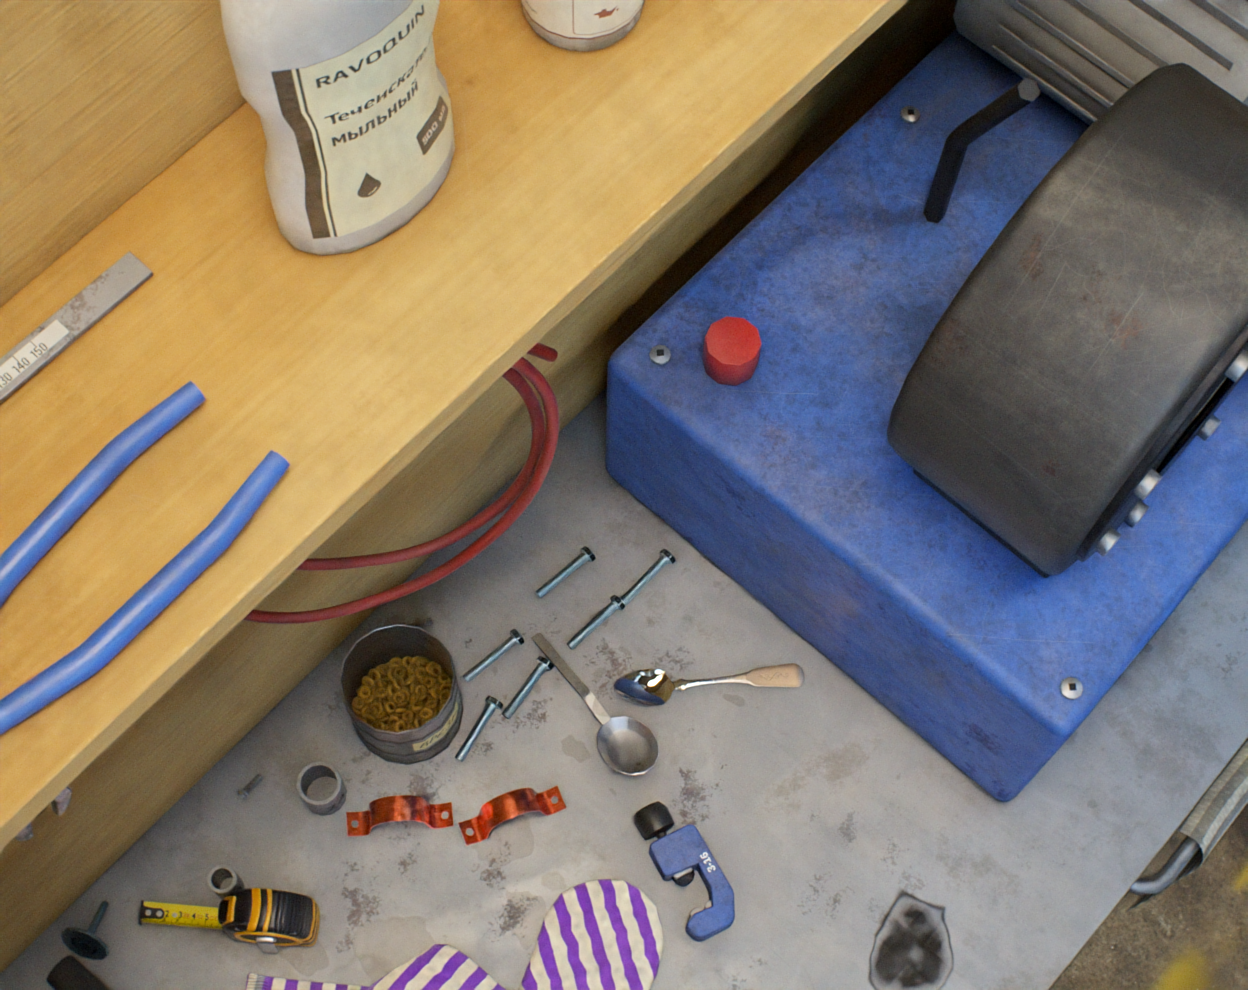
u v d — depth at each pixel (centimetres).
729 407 126.9
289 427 74.8
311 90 66.9
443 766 136.3
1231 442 126.6
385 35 66.7
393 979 127.0
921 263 132.1
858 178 135.0
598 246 78.6
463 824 134.3
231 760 136.1
